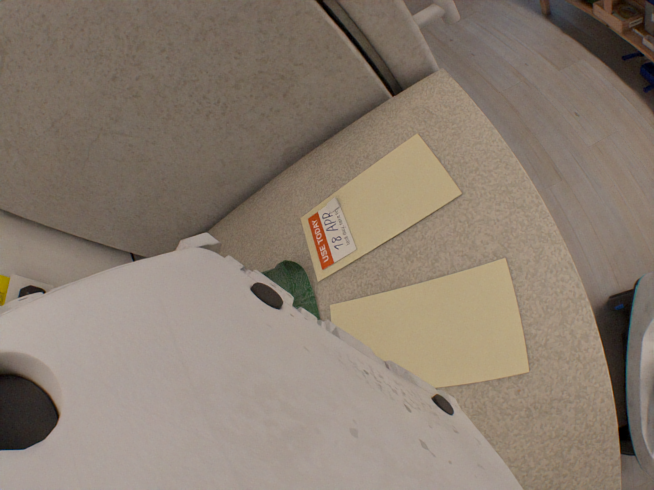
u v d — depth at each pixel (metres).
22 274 0.307
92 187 0.310
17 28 0.099
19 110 0.168
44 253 0.356
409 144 0.233
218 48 0.201
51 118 0.198
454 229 0.188
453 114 0.211
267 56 0.219
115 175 0.305
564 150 0.781
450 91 0.219
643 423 0.236
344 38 0.213
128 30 0.158
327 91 0.266
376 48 0.228
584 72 0.724
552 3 0.834
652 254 0.477
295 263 0.263
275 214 0.330
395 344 0.191
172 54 0.194
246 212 0.375
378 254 0.225
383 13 0.190
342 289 0.238
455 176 0.198
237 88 0.245
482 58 1.114
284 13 0.183
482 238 0.172
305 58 0.227
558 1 0.806
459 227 0.186
